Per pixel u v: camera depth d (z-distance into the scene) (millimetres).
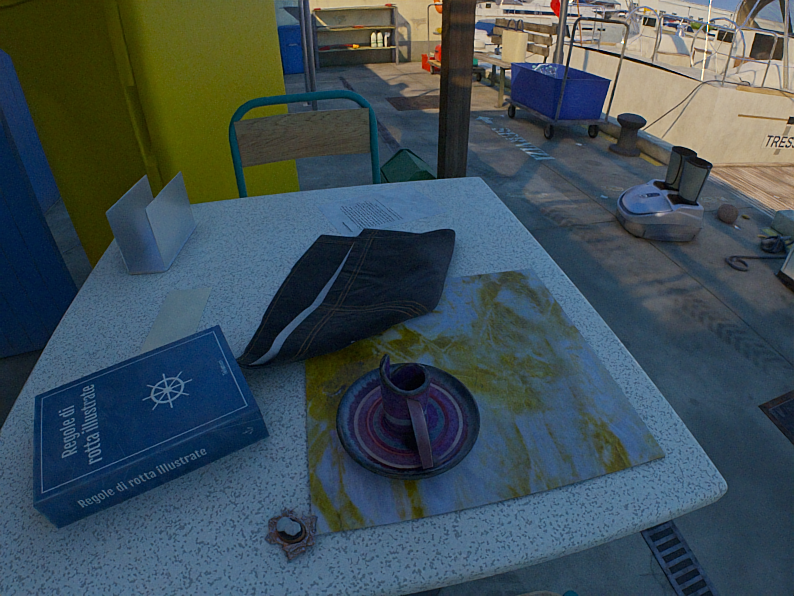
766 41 5194
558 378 400
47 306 1385
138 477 295
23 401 371
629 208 2122
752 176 2984
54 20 901
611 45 6434
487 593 858
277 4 6132
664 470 317
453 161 1584
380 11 6561
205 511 297
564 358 421
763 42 5246
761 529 900
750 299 1687
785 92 3749
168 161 1098
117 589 242
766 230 2224
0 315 1325
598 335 450
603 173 2843
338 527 289
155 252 595
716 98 3683
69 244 2154
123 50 920
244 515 296
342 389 394
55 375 402
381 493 311
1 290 1280
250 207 715
